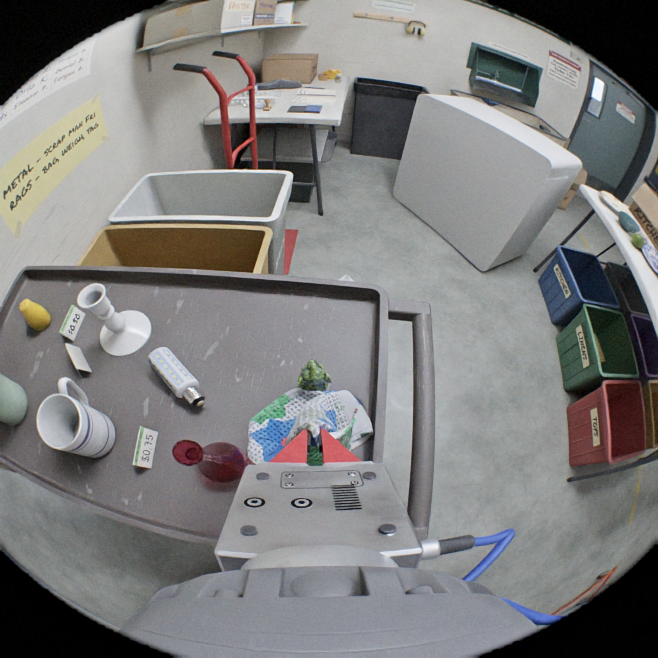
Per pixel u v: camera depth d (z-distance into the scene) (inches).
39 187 20.16
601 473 37.78
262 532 3.88
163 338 19.37
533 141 43.33
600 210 43.42
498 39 44.47
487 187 55.00
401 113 75.99
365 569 2.05
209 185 39.73
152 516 13.69
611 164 82.80
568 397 54.83
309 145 67.58
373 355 19.59
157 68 27.62
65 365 17.76
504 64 59.27
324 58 66.45
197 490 14.88
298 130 72.33
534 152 41.16
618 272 62.06
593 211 50.16
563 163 41.30
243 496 4.89
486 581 35.39
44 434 12.20
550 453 48.80
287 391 18.20
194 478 15.22
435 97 50.37
